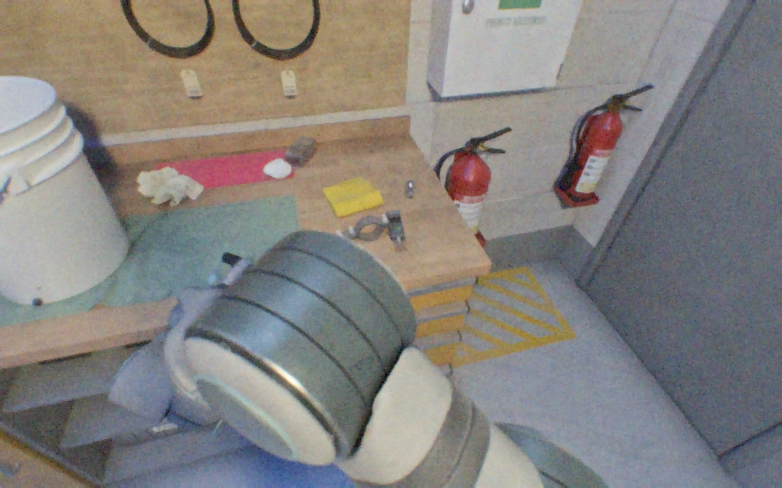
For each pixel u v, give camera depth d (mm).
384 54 1192
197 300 626
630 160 1623
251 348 158
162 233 977
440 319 1099
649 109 1501
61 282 791
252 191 1116
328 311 177
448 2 1038
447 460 192
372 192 1046
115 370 1016
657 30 1398
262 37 1076
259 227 1002
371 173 1197
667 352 1603
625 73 1489
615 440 1498
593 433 1515
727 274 1319
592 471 233
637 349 1754
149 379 493
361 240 976
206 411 386
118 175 1160
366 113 1325
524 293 2022
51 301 808
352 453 198
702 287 1412
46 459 1083
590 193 1701
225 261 838
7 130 609
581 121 1490
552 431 1517
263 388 157
